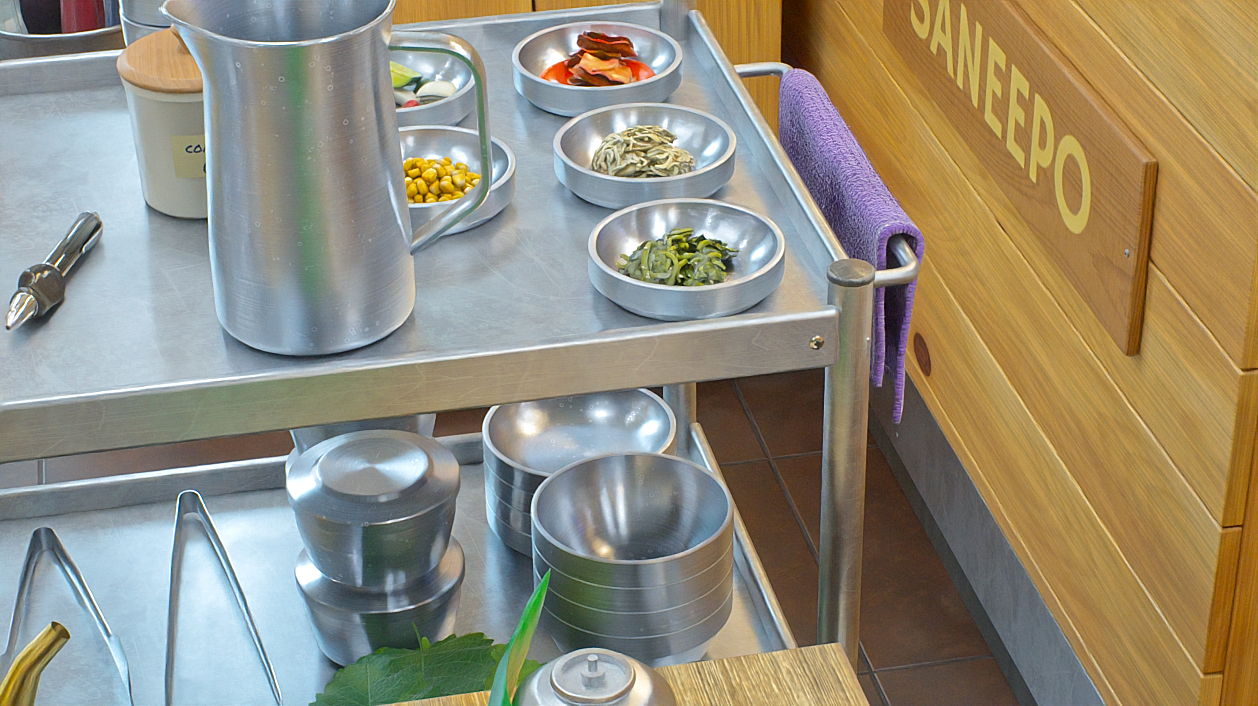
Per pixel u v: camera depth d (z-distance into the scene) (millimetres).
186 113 1470
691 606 1605
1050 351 2176
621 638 1603
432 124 1595
